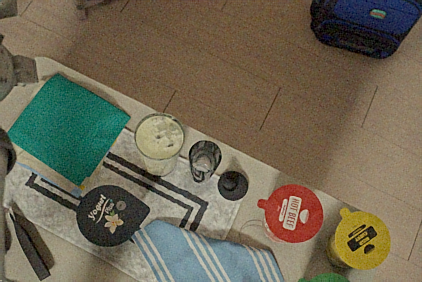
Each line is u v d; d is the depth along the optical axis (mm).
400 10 1662
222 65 1883
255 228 971
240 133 1804
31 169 960
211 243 928
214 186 985
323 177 1780
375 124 1865
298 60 1920
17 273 902
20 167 961
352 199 1764
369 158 1820
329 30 1848
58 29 1871
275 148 1798
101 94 1029
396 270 1697
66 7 1904
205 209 969
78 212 885
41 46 1842
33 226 933
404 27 1739
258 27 1950
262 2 1989
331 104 1874
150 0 1946
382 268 1695
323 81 1902
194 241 926
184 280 922
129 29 1897
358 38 1848
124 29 1895
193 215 964
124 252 930
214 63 1883
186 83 1847
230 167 1005
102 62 1843
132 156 989
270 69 1896
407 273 1696
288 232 867
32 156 959
